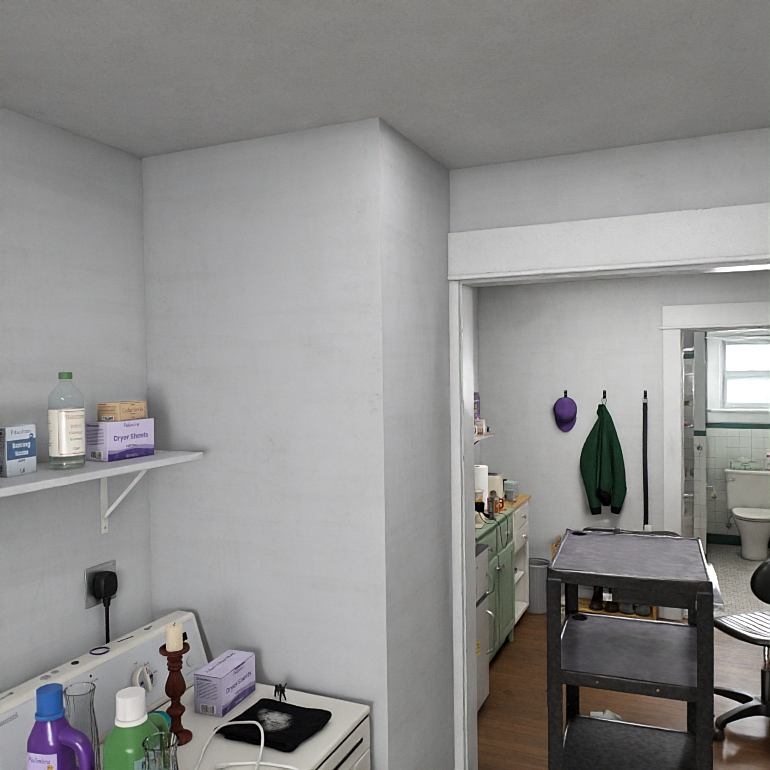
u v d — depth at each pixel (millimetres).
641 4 1323
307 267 2002
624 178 2194
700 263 2078
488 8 1330
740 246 2042
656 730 3145
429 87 1704
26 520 1851
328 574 2000
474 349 5495
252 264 2078
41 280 1896
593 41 1472
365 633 1957
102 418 1933
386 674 1934
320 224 1981
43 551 1898
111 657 1840
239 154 2086
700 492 6385
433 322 2277
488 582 4099
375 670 1947
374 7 1320
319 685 2022
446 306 2394
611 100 1805
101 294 2085
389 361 1956
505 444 5531
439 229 2333
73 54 1498
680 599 2552
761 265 2060
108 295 2110
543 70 1615
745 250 2037
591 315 5237
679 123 1986
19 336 1834
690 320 4937
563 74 1638
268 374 2065
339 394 1970
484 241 2354
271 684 2089
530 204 2316
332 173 1961
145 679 1878
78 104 1779
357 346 1943
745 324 4787
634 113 1901
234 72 1601
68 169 1978
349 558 1971
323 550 2005
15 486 1515
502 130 2024
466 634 2451
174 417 2212
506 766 3225
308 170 1992
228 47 1476
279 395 2051
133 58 1521
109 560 2109
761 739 3422
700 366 6365
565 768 2860
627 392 5148
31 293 1867
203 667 1913
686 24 1404
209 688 1860
